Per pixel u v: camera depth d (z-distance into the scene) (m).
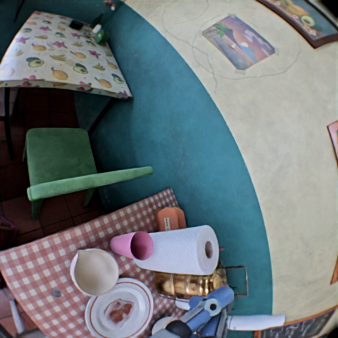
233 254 0.536
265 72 0.340
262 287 0.438
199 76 0.503
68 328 0.156
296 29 0.156
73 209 0.949
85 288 0.229
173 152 0.652
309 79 0.231
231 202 0.522
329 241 0.236
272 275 0.410
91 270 0.281
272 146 0.394
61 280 0.223
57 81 0.393
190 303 0.098
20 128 0.773
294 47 0.216
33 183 0.483
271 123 0.380
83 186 0.296
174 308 0.397
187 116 0.577
